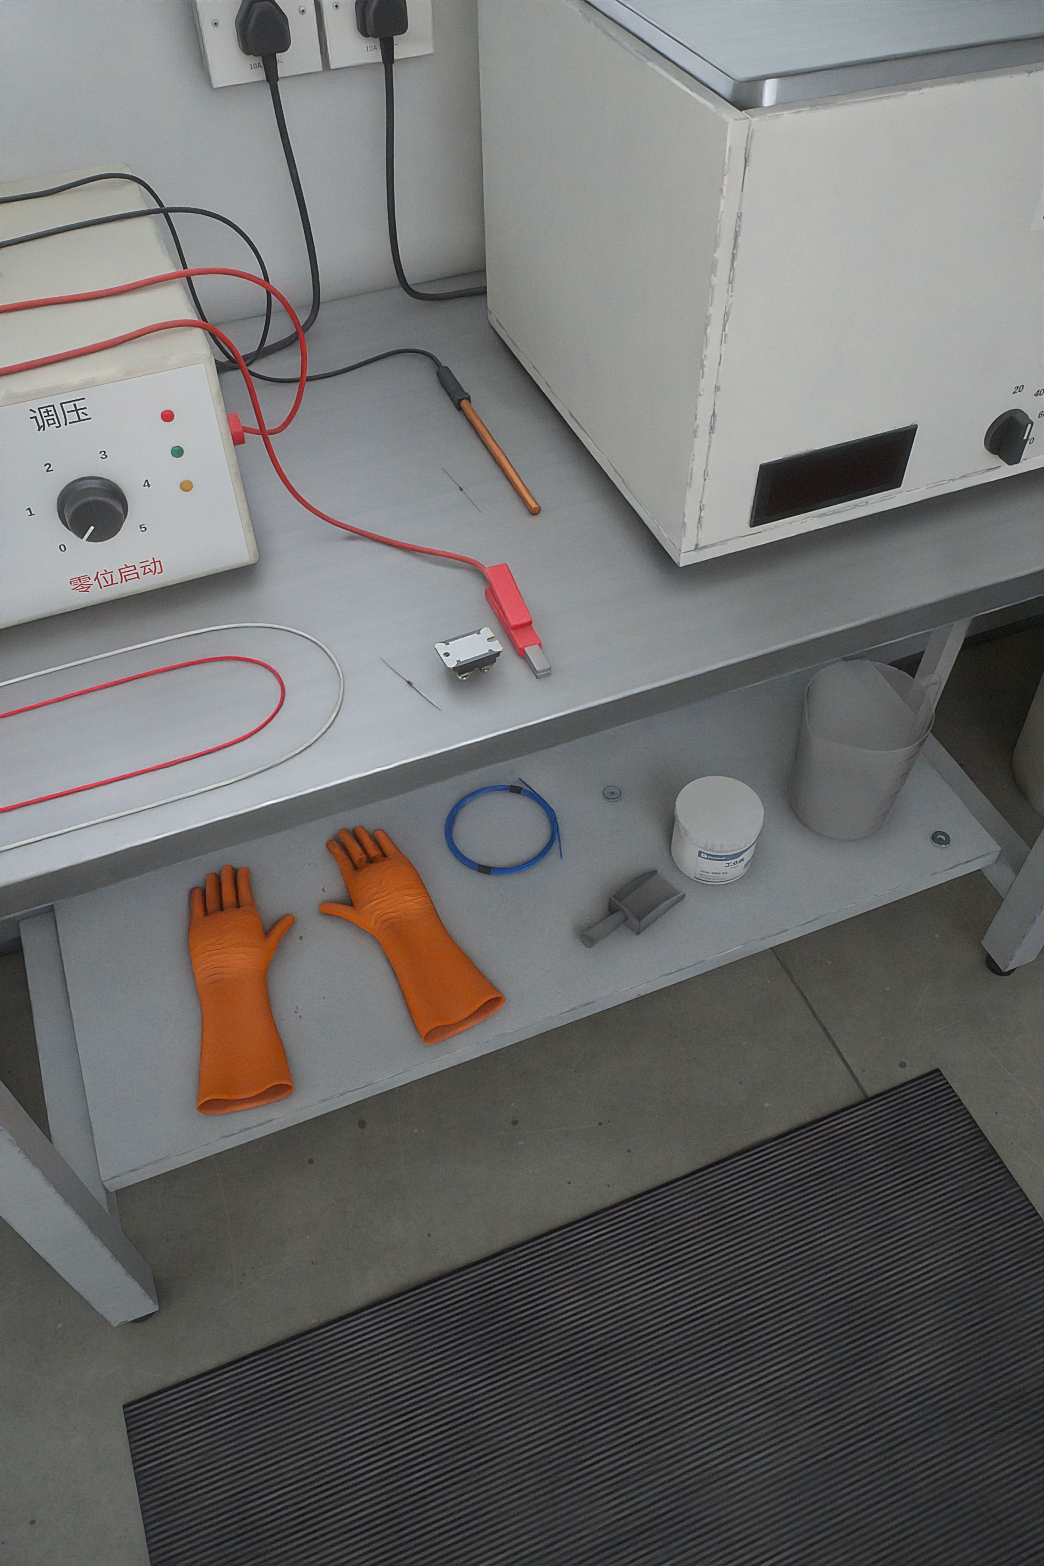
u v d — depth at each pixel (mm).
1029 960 1473
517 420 920
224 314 1035
